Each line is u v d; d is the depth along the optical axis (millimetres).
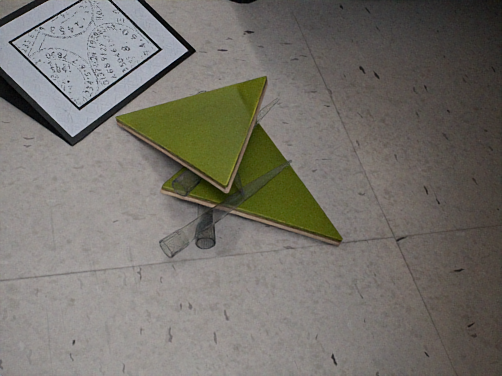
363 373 453
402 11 732
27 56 536
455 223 555
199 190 495
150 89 579
